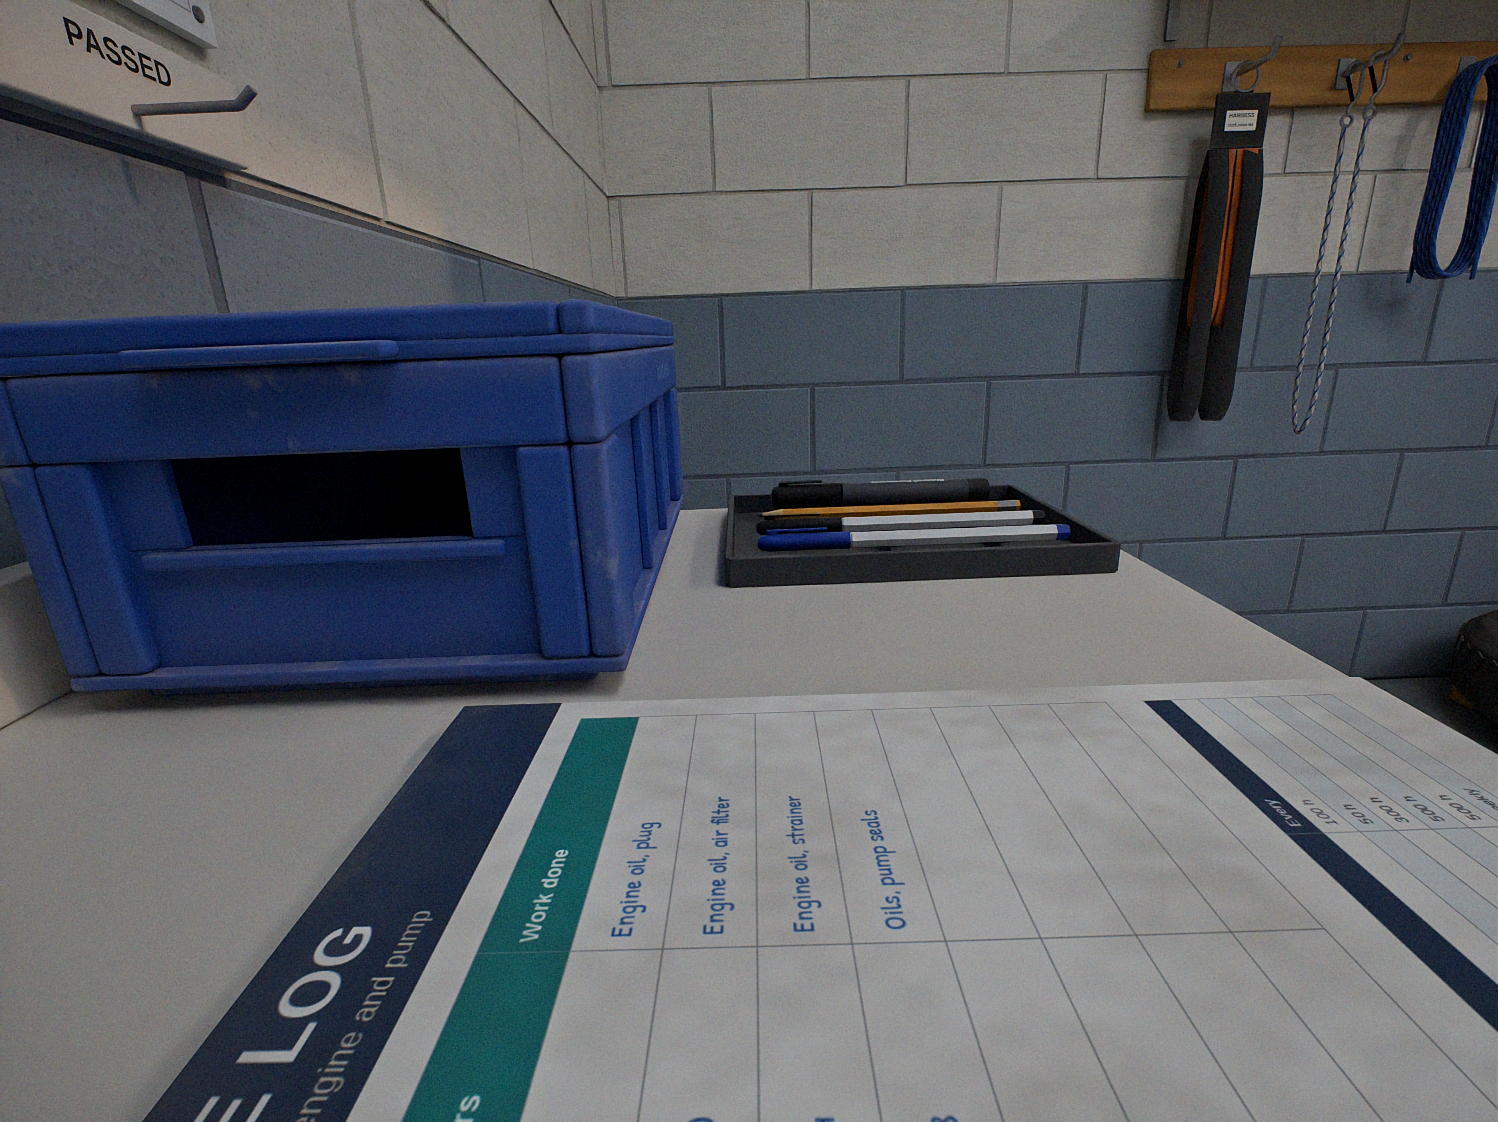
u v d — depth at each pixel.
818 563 0.360
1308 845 0.158
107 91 0.317
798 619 0.320
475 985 0.132
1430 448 1.866
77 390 0.220
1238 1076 0.110
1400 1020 0.118
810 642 0.295
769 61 1.579
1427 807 0.169
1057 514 0.426
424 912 0.149
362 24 0.567
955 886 0.151
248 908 0.164
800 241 1.690
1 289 0.280
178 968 0.148
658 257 1.695
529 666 0.250
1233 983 0.126
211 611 0.250
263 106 0.443
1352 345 1.782
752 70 1.584
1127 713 0.215
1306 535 1.932
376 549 0.238
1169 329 1.763
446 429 0.225
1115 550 0.360
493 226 0.861
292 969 0.136
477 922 0.146
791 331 1.751
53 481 0.228
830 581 0.363
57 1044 0.132
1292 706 0.216
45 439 0.224
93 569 0.237
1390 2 1.562
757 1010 0.125
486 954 0.138
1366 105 1.615
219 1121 0.109
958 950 0.135
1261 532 1.924
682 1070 0.115
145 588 0.247
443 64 0.726
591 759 0.202
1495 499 1.907
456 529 0.436
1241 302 1.647
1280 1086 0.109
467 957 0.138
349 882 0.158
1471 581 1.976
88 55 0.308
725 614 0.329
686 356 1.764
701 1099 0.110
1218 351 1.736
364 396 0.222
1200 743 0.199
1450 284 1.742
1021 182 1.663
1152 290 1.735
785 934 0.140
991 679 0.259
